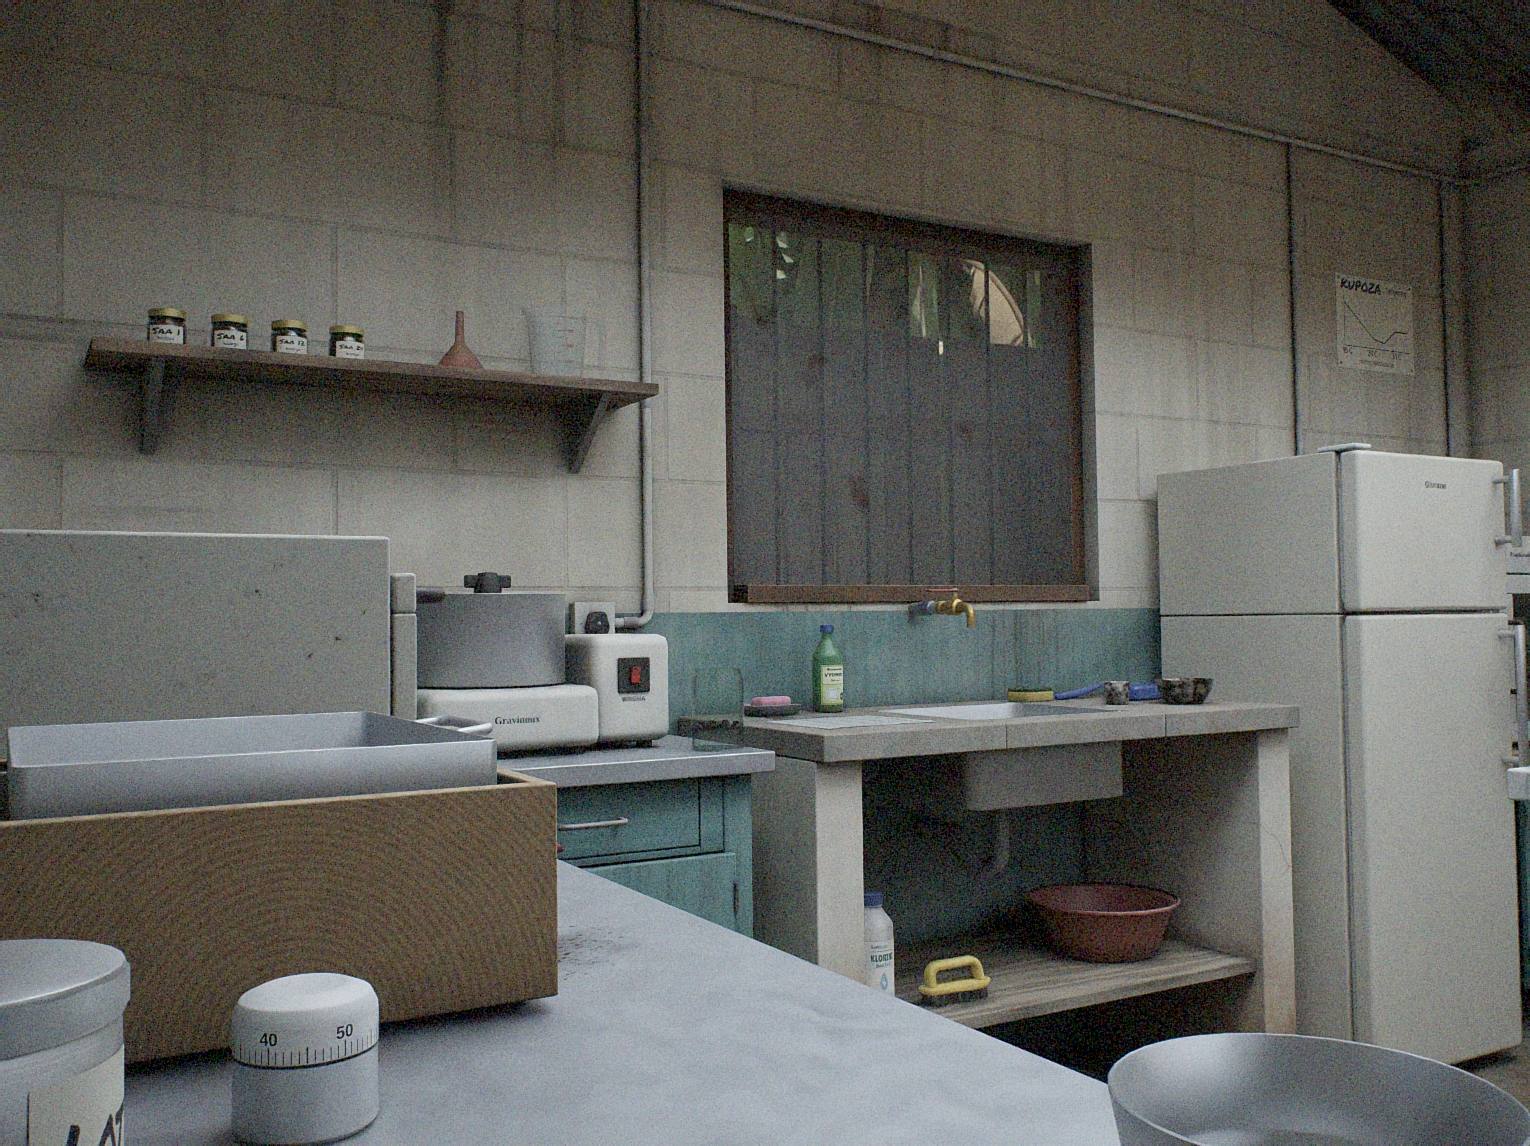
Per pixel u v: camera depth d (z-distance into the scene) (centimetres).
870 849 308.2
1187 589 341.5
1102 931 289.8
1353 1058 47.1
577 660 236.1
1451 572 314.0
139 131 237.5
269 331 247.2
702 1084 64.2
